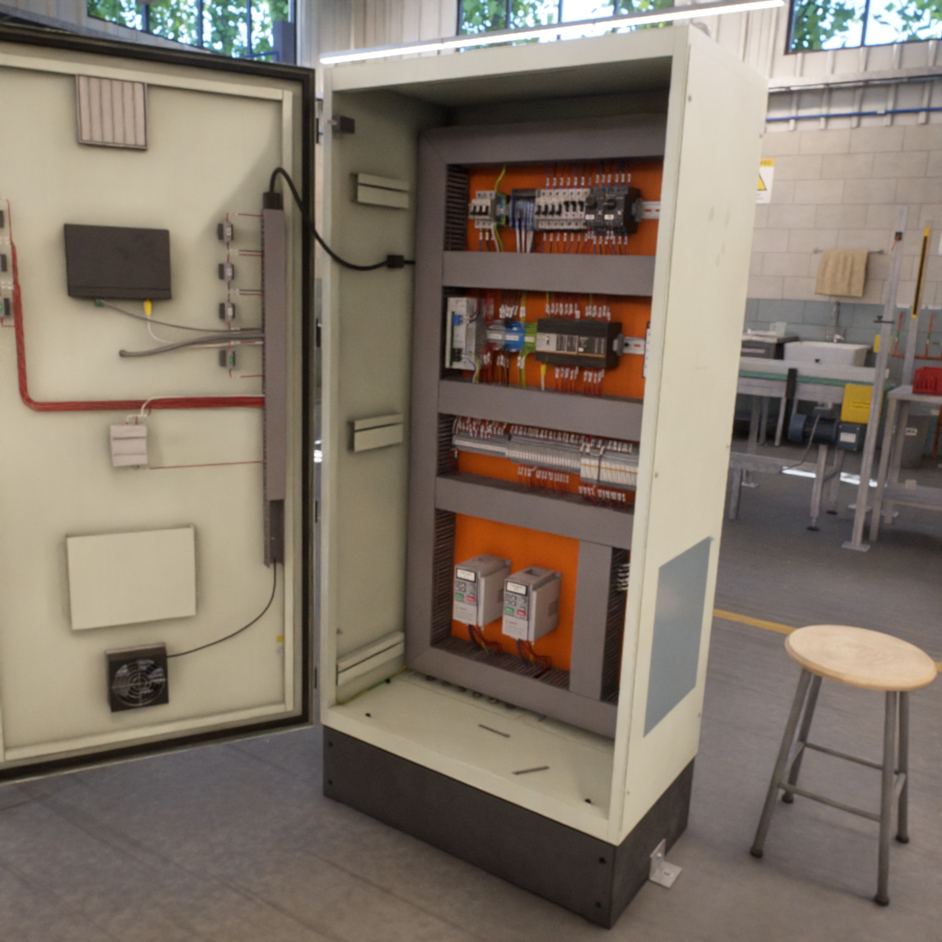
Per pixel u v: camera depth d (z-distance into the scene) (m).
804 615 3.614
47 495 1.803
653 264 1.861
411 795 2.061
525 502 2.131
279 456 1.954
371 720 2.119
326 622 2.122
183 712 2.027
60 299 1.737
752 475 6.275
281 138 1.850
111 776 2.279
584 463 2.042
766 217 7.745
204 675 2.030
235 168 1.827
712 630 3.415
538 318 2.062
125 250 1.738
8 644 1.831
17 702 1.863
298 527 2.053
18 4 6.709
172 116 1.755
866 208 7.296
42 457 1.784
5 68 1.618
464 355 2.174
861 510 4.543
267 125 1.837
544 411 2.062
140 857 1.973
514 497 2.146
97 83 1.676
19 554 1.803
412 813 2.068
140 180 1.754
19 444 1.760
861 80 6.930
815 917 1.874
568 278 1.975
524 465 2.179
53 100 1.661
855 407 4.606
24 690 1.864
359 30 9.728
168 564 1.905
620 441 1.996
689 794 2.141
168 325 1.800
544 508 2.104
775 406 7.958
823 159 7.419
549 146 1.950
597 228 1.969
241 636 2.049
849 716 2.769
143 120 1.723
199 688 2.031
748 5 6.497
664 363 1.565
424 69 1.727
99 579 1.849
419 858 2.010
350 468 2.135
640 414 1.930
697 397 1.734
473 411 2.173
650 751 1.830
